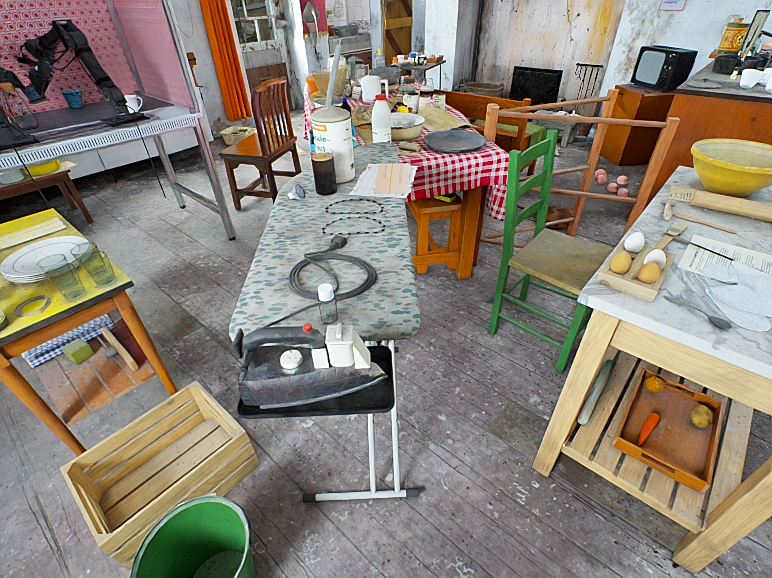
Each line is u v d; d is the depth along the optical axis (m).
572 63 4.783
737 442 1.266
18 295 1.175
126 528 1.117
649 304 0.891
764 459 1.444
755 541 1.239
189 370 1.849
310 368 0.677
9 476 1.463
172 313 2.181
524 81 5.222
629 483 1.173
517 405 1.654
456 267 2.371
